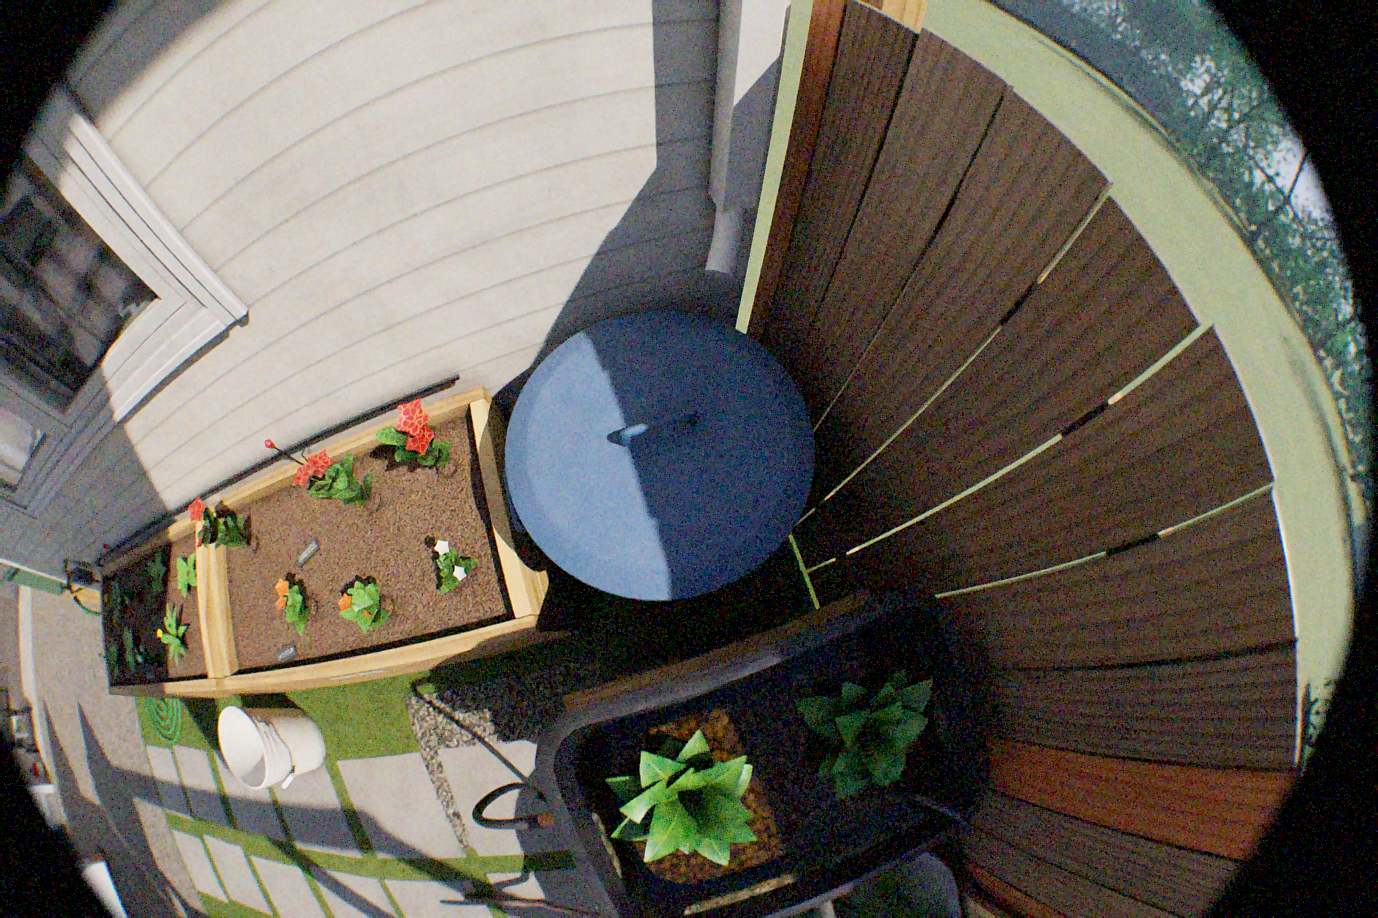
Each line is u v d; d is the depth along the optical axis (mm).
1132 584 284
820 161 631
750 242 952
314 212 505
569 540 747
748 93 526
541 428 814
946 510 633
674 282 1010
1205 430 179
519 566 902
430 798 1143
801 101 590
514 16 369
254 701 1207
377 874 986
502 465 1031
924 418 632
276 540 961
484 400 1034
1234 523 149
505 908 986
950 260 463
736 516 754
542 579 1058
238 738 923
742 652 776
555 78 484
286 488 1013
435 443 960
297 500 1001
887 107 428
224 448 849
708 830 453
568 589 1342
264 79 267
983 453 518
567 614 1197
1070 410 351
